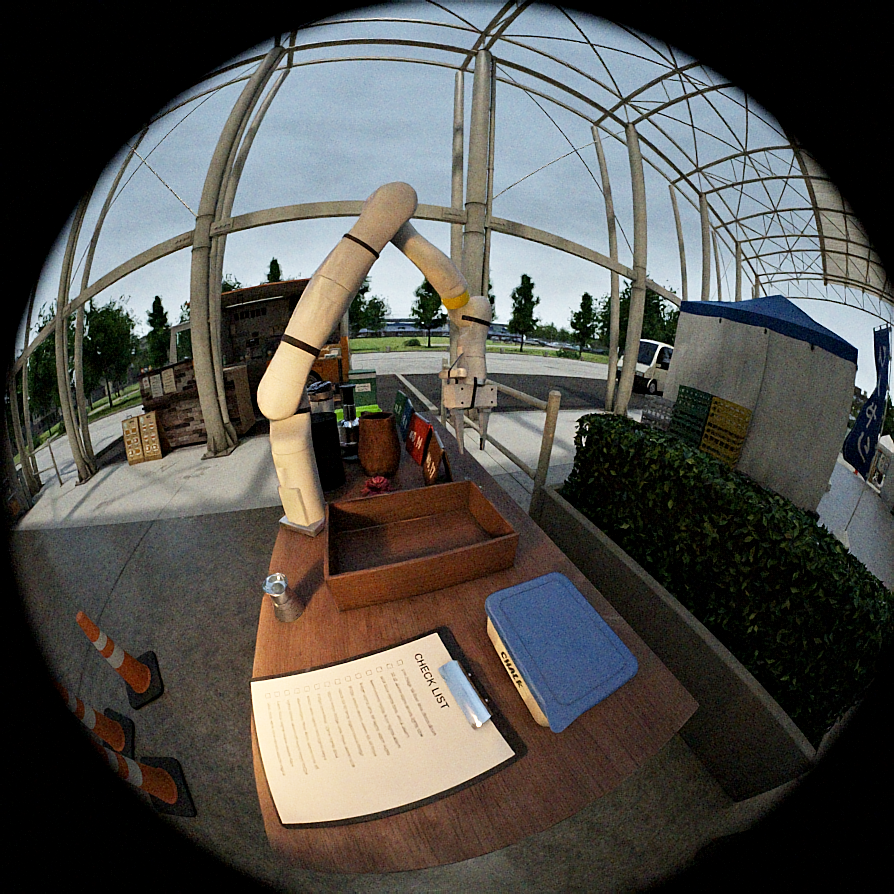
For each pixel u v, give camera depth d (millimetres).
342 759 179
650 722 210
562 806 133
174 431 2419
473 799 153
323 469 664
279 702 223
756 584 443
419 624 382
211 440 2311
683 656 583
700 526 662
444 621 390
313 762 164
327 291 371
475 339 598
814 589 257
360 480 766
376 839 91
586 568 1069
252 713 194
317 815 100
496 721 247
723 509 575
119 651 303
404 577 401
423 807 141
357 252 361
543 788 160
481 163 1972
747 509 490
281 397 411
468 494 643
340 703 247
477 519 618
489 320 602
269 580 346
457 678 292
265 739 168
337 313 408
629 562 860
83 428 1341
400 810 132
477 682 298
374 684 281
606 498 1066
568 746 207
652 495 822
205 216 1209
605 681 226
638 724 213
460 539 558
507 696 281
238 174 1379
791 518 383
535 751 207
